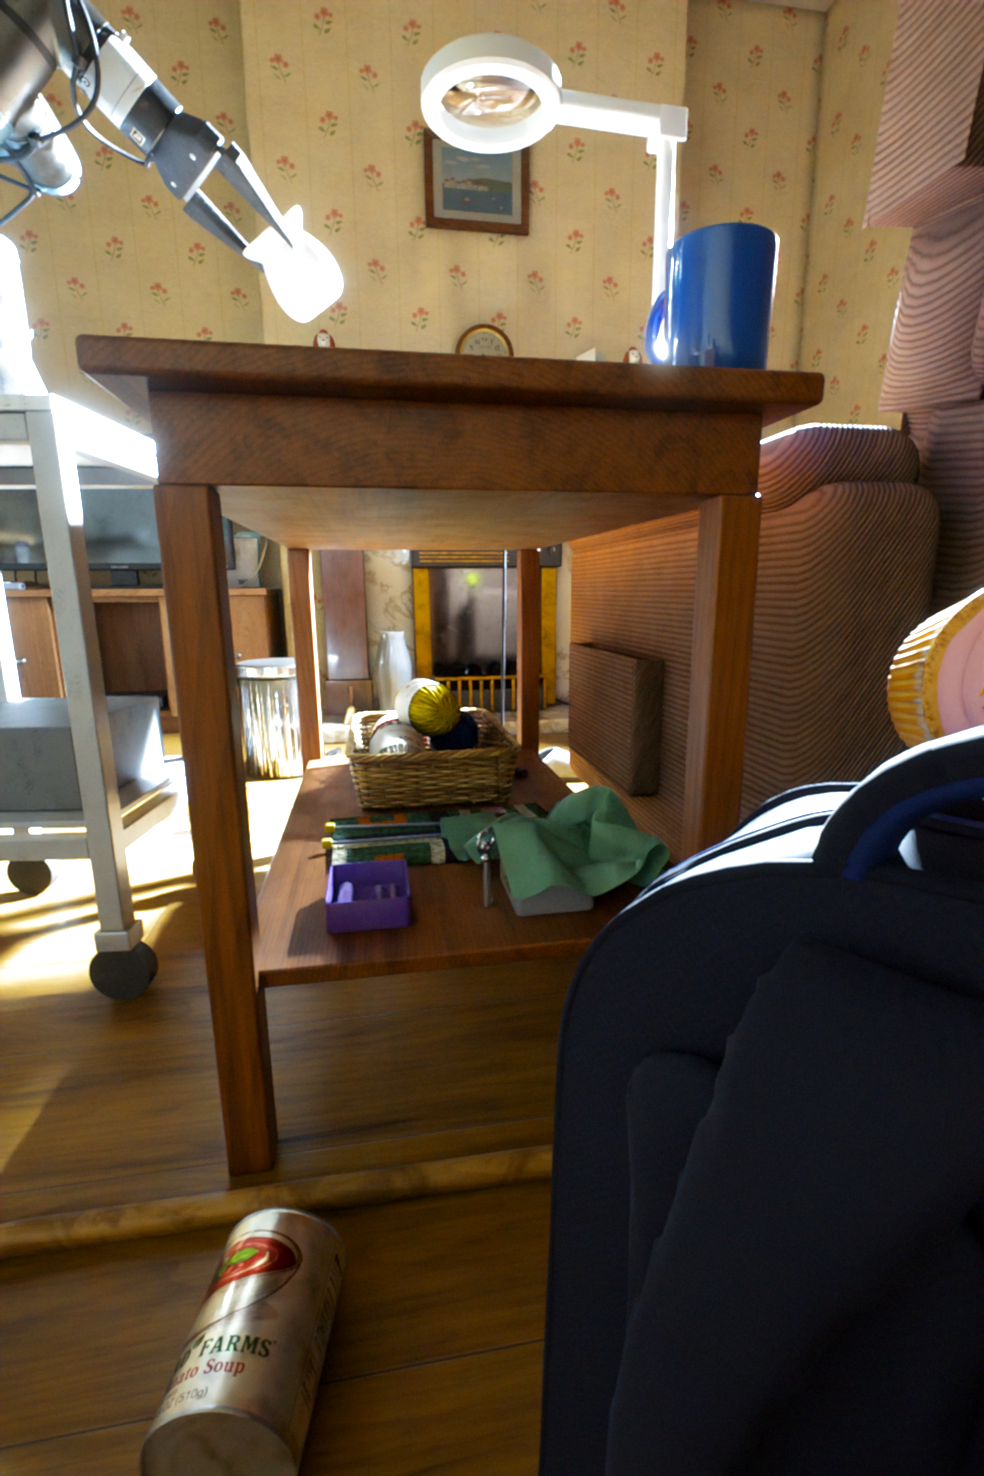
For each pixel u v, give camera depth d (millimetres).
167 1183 563
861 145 2443
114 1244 511
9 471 968
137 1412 406
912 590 591
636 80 2265
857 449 600
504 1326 452
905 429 676
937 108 523
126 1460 384
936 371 599
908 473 613
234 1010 537
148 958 813
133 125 708
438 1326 452
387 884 697
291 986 842
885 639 596
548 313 2367
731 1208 157
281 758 1748
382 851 785
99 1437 394
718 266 480
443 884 708
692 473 516
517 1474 376
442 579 2449
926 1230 134
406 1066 699
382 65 2132
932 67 525
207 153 716
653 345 575
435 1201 545
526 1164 552
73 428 711
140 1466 346
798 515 605
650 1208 210
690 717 587
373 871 692
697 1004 207
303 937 602
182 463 454
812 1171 146
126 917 799
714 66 2567
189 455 454
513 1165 551
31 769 801
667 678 890
